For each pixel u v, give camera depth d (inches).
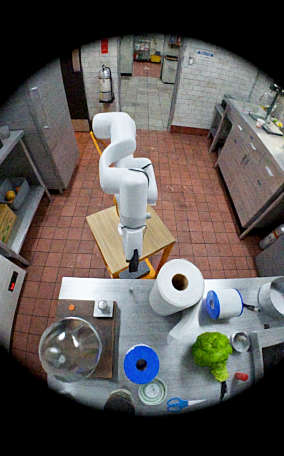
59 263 62.66
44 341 47.90
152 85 185.95
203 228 77.15
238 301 22.59
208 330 23.90
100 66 85.00
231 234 76.62
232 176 80.63
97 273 62.00
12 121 47.83
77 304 22.90
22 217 61.02
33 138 54.22
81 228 71.86
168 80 191.27
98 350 20.05
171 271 17.36
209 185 93.64
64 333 20.68
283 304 26.37
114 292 25.95
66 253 65.12
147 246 33.30
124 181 15.87
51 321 51.52
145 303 25.45
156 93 169.89
